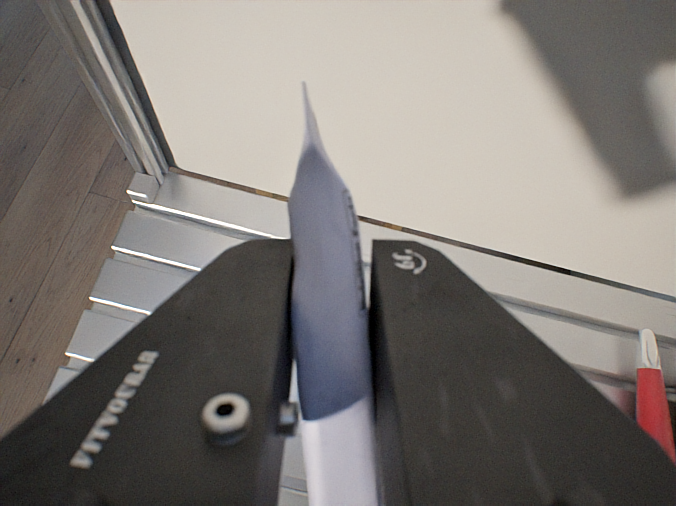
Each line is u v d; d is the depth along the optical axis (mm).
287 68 274
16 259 1252
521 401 69
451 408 68
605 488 57
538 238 392
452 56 239
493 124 278
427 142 308
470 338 81
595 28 207
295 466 352
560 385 72
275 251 107
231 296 91
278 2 232
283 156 364
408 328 83
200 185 421
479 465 60
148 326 83
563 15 205
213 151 381
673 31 200
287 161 370
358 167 354
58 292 1235
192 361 75
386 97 277
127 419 65
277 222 417
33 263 1253
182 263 395
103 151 1386
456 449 61
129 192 393
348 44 247
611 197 318
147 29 270
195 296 91
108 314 386
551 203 340
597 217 344
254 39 259
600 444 63
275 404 76
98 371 73
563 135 273
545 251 411
